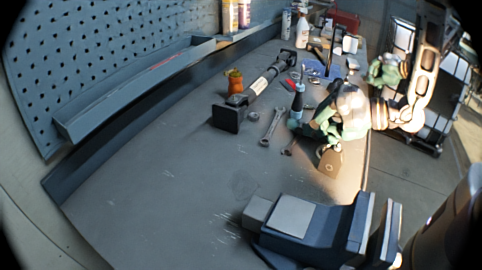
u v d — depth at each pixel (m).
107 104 0.445
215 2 0.817
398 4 2.759
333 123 0.629
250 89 0.788
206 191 0.552
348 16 2.830
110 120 0.607
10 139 0.313
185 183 0.570
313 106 0.811
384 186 1.623
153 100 0.737
